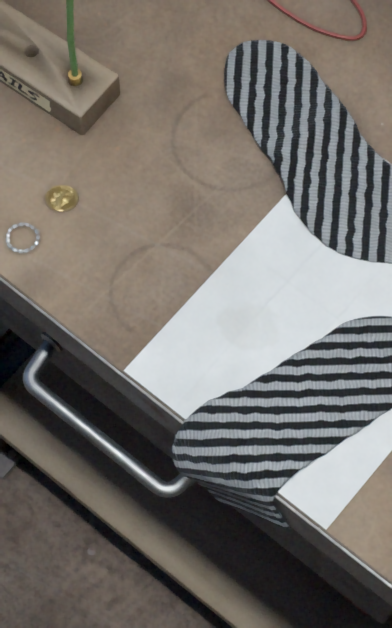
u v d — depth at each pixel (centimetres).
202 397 92.6
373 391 92.5
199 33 103.3
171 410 92.4
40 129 100.0
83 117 97.8
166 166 99.0
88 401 166.6
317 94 101.0
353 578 100.6
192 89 101.4
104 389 107.8
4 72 99.4
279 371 92.9
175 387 92.8
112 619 176.3
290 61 102.0
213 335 94.2
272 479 90.1
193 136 100.0
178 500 162.2
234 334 94.3
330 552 91.6
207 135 100.0
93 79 98.5
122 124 100.2
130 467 103.2
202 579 158.8
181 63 102.2
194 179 98.7
